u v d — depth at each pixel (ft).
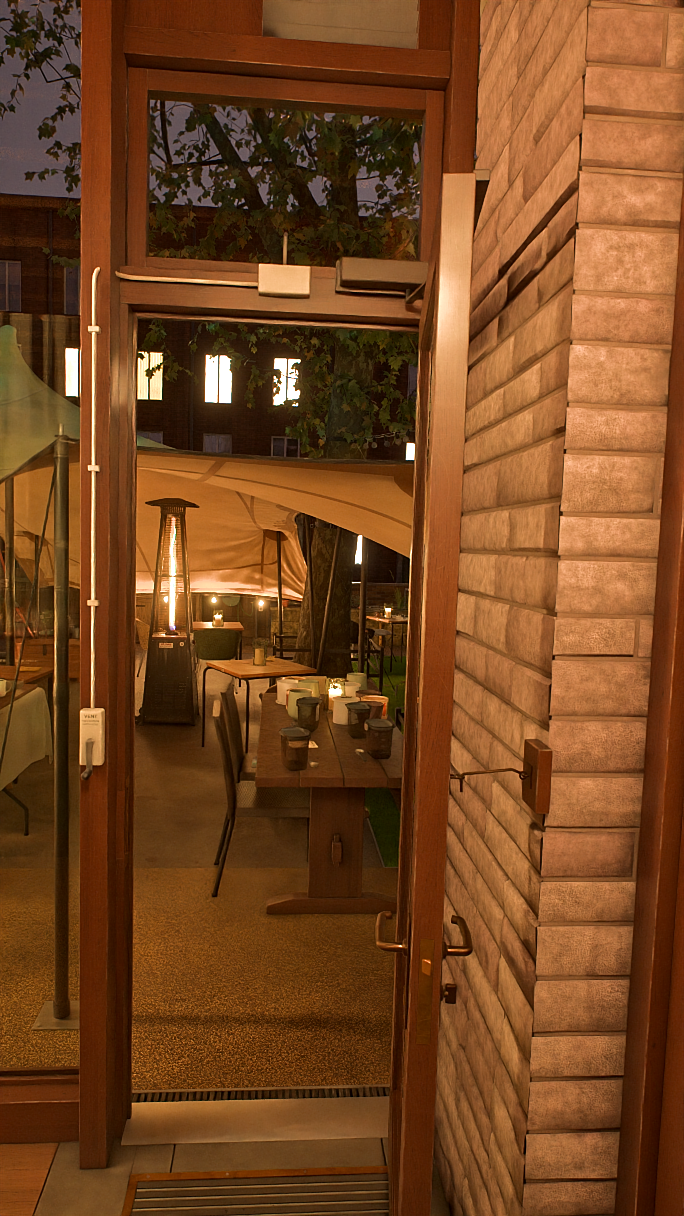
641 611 4.552
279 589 33.412
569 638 4.530
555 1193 4.840
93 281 6.301
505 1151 5.167
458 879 6.689
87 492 6.499
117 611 6.957
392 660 39.523
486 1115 5.687
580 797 4.609
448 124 6.900
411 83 6.959
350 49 6.779
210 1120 7.630
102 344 6.403
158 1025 9.150
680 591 4.275
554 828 4.654
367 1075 8.392
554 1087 4.773
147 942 11.034
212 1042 8.868
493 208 6.079
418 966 4.525
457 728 6.800
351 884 12.037
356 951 10.959
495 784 5.635
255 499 27.060
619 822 4.644
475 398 6.473
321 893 12.014
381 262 6.589
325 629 23.615
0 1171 6.977
